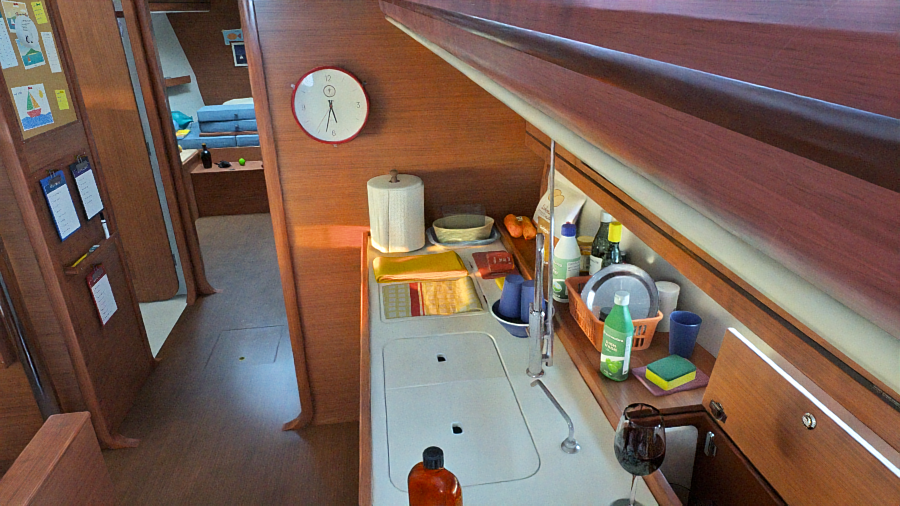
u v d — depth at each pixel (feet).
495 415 4.086
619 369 4.200
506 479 3.528
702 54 0.695
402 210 6.579
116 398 8.483
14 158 6.410
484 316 5.398
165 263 11.871
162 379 9.595
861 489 2.724
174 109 19.595
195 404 8.958
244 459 7.826
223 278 13.222
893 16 0.458
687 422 3.992
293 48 6.419
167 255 11.813
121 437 8.145
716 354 4.527
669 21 0.764
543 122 1.492
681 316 4.562
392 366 4.677
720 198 0.694
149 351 9.680
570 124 1.198
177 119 18.145
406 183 6.664
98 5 9.922
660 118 0.796
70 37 10.039
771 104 0.580
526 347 4.889
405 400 4.266
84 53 10.168
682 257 3.643
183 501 7.173
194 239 11.999
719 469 3.835
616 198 4.593
